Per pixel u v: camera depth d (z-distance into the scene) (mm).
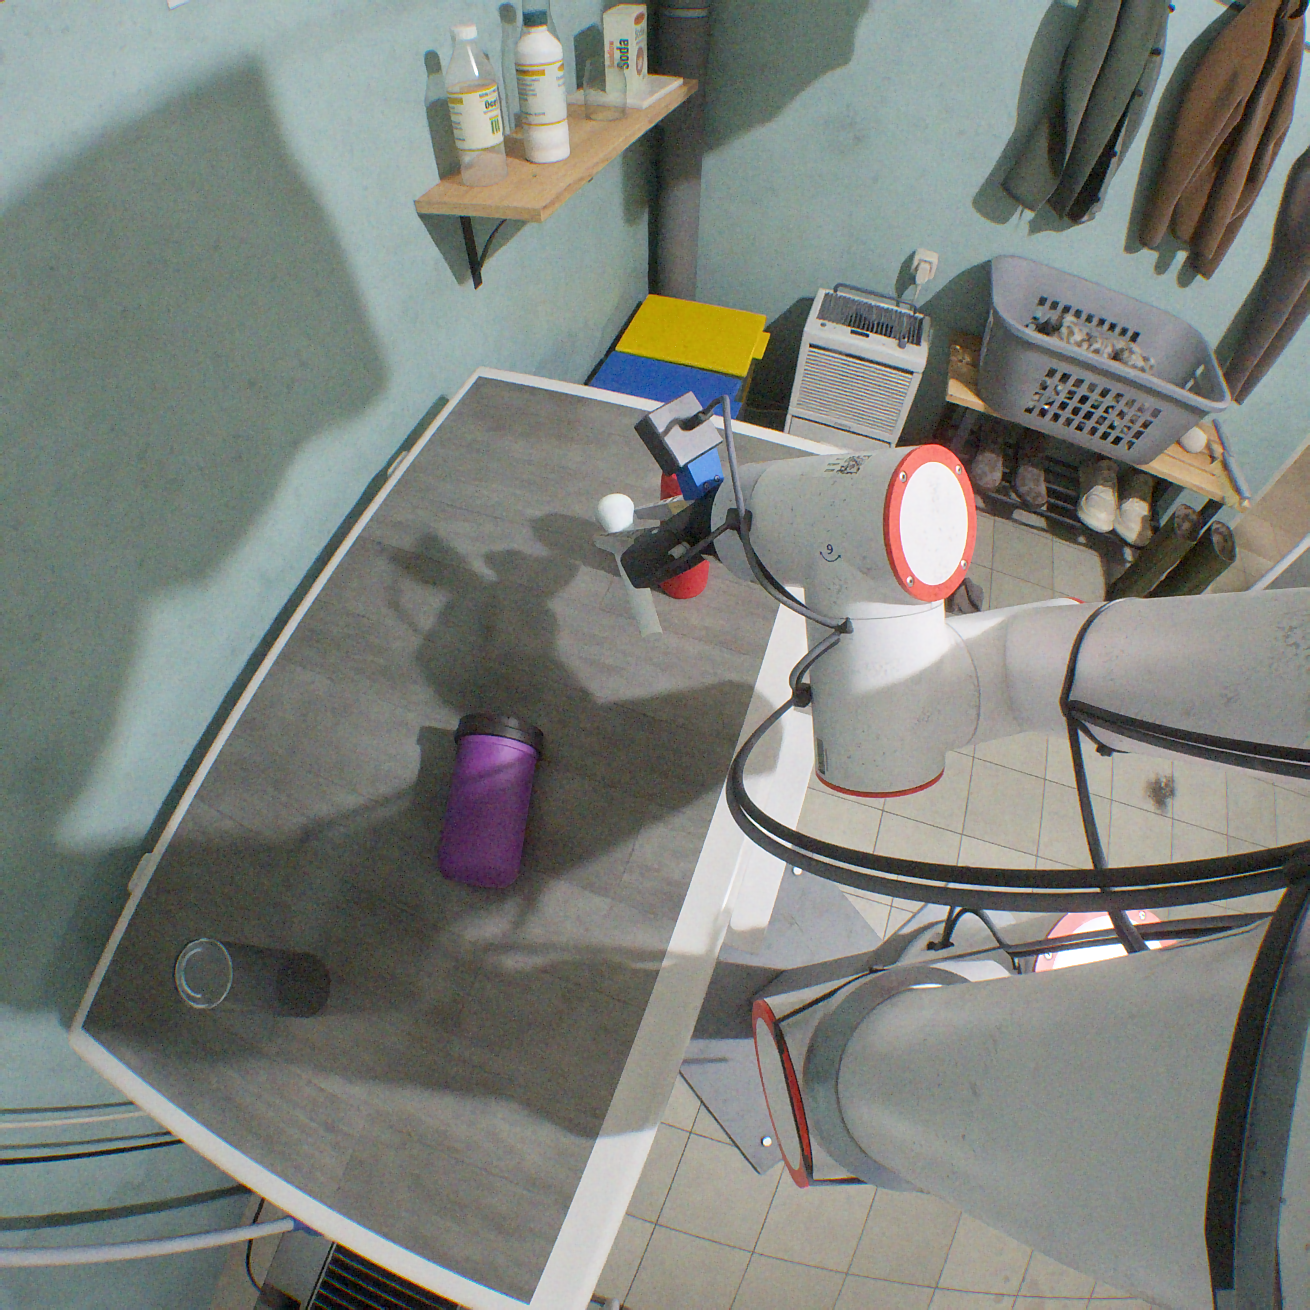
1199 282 1215
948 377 1539
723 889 556
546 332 1309
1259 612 189
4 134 277
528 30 665
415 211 790
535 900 551
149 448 545
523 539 746
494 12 731
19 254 341
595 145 860
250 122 491
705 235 1682
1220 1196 51
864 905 1333
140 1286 647
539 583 715
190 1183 801
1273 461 1474
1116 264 1293
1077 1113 104
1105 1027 112
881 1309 902
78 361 436
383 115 653
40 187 331
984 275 1480
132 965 501
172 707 670
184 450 589
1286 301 1036
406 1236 403
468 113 690
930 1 975
